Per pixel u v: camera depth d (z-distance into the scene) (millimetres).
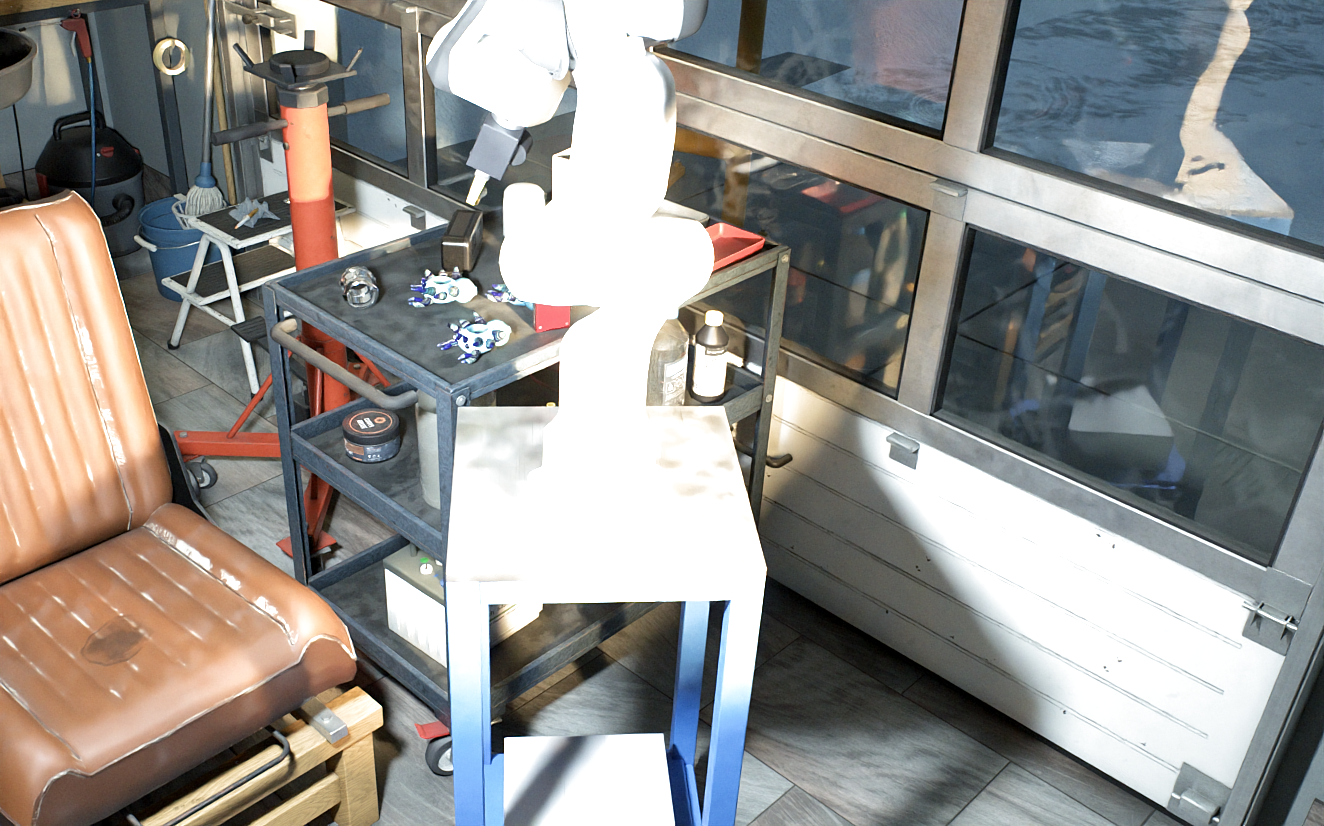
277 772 2057
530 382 2618
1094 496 2251
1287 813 2269
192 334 3805
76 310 2121
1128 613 2287
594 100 1353
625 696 2605
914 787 2433
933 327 2359
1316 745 2184
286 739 2020
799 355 2615
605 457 1637
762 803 2383
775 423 2725
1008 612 2473
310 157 2679
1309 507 1992
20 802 1726
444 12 2994
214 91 3957
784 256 2432
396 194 3389
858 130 2319
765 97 2437
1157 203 1992
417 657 2430
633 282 1547
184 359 3679
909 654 2693
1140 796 2419
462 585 1584
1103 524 2258
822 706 2606
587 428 1647
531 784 2075
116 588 2101
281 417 2336
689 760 2271
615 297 1563
